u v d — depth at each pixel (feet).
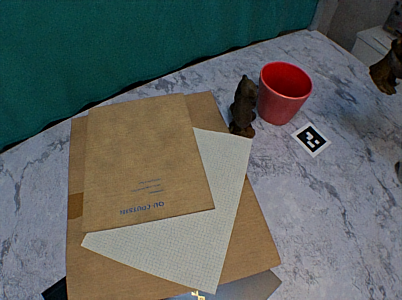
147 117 1.585
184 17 1.577
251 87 1.198
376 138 1.518
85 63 1.430
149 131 1.520
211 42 1.890
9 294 0.971
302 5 2.083
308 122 1.591
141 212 1.184
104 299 0.954
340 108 1.676
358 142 1.498
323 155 1.441
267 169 1.392
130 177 1.331
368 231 1.154
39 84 1.338
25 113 1.393
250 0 1.711
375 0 3.621
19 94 1.291
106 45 1.426
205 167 1.358
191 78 1.835
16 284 1.005
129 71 1.714
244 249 1.087
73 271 1.018
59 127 1.584
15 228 1.177
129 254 1.070
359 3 3.969
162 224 1.154
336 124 1.586
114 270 1.029
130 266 1.042
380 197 1.265
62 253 1.118
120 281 1.003
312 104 1.691
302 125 1.577
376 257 1.068
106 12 1.266
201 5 1.587
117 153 1.431
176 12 1.495
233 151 1.425
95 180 1.329
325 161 1.417
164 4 1.403
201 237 1.122
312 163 1.410
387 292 0.955
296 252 1.122
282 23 2.180
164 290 0.987
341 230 1.170
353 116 1.633
